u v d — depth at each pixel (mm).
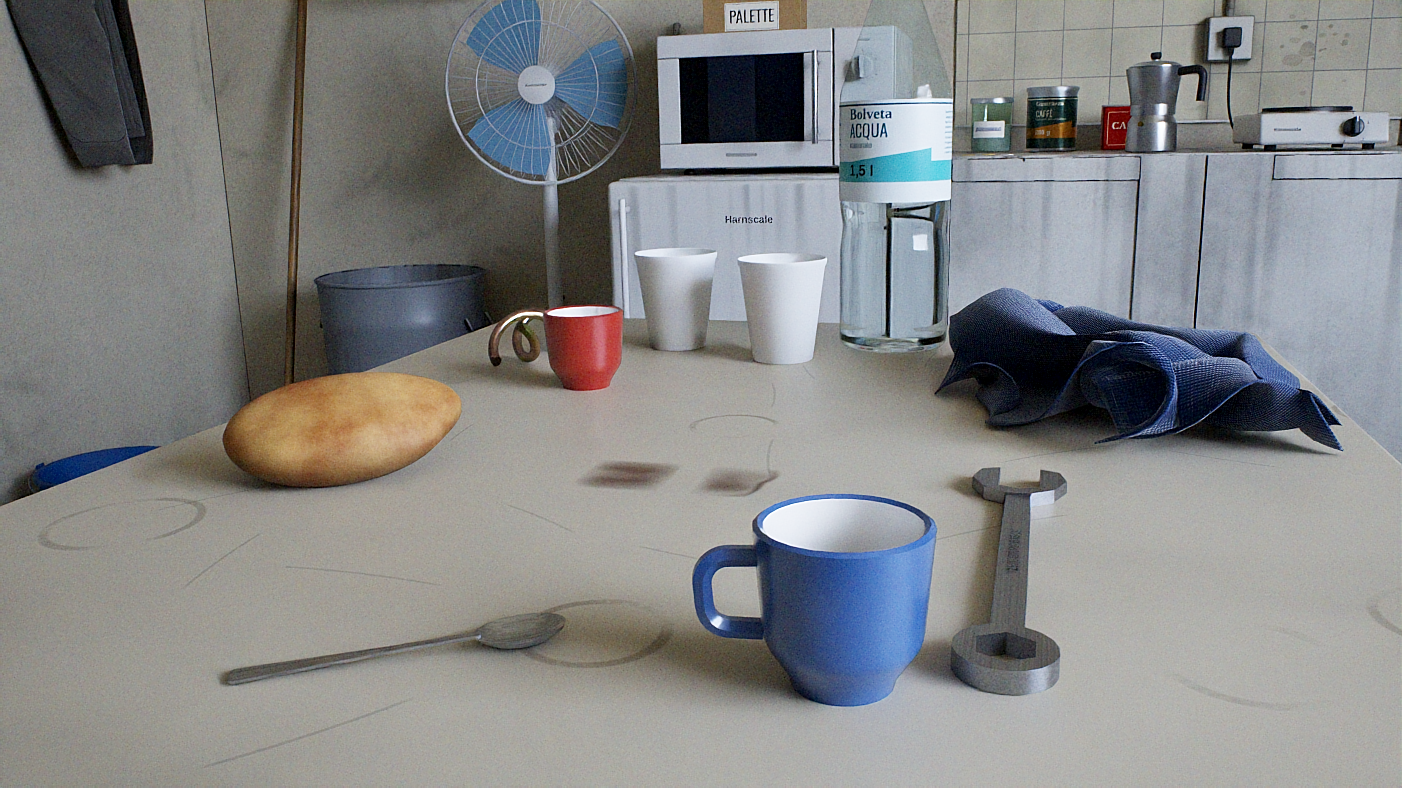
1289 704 336
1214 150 2148
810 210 1969
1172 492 535
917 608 334
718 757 317
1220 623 393
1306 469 565
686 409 725
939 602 418
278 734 335
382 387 590
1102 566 447
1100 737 322
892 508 364
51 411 2517
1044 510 515
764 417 699
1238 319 1846
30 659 387
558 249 2460
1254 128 1962
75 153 2550
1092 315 776
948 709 340
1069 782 300
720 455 618
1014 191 1905
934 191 850
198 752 325
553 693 356
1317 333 1821
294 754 323
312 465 559
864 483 562
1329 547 460
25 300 2437
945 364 843
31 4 2359
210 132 2979
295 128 2810
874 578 322
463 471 600
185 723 342
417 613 420
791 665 340
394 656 385
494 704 350
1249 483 546
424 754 322
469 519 523
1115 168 1846
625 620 409
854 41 2039
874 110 835
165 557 483
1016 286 1940
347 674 372
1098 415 683
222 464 625
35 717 347
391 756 321
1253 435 630
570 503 543
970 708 340
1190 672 358
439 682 365
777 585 334
